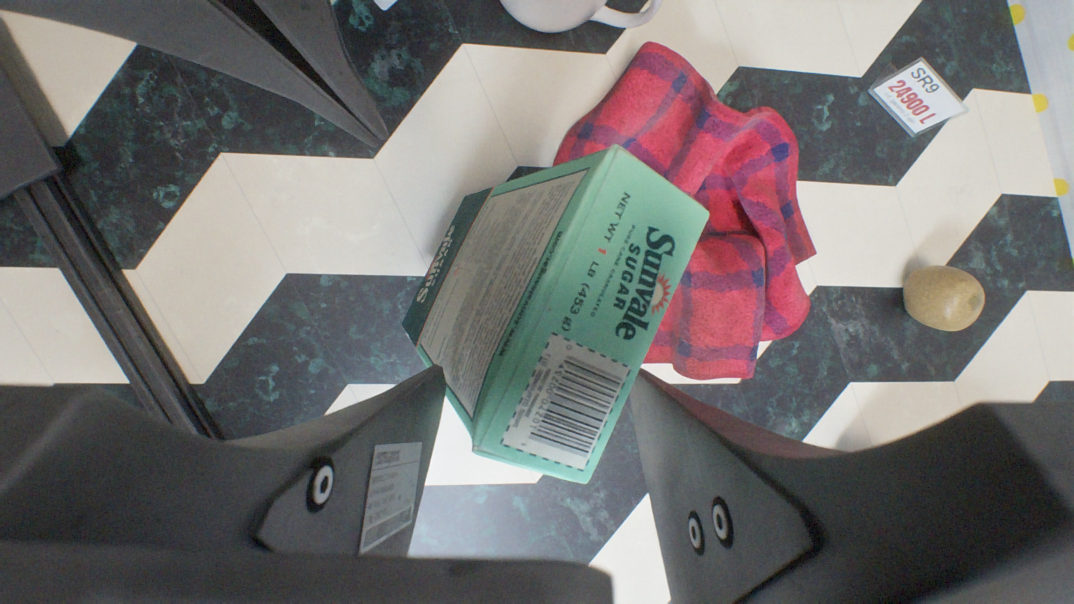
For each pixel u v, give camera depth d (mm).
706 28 319
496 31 305
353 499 82
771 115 301
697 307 293
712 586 86
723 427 88
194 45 92
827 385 365
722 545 80
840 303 357
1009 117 352
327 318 317
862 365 366
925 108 324
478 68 306
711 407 102
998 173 357
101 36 280
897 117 341
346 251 312
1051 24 322
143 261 299
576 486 352
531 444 126
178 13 84
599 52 313
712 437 84
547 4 240
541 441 126
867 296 358
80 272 281
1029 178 361
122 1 75
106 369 305
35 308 296
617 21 277
